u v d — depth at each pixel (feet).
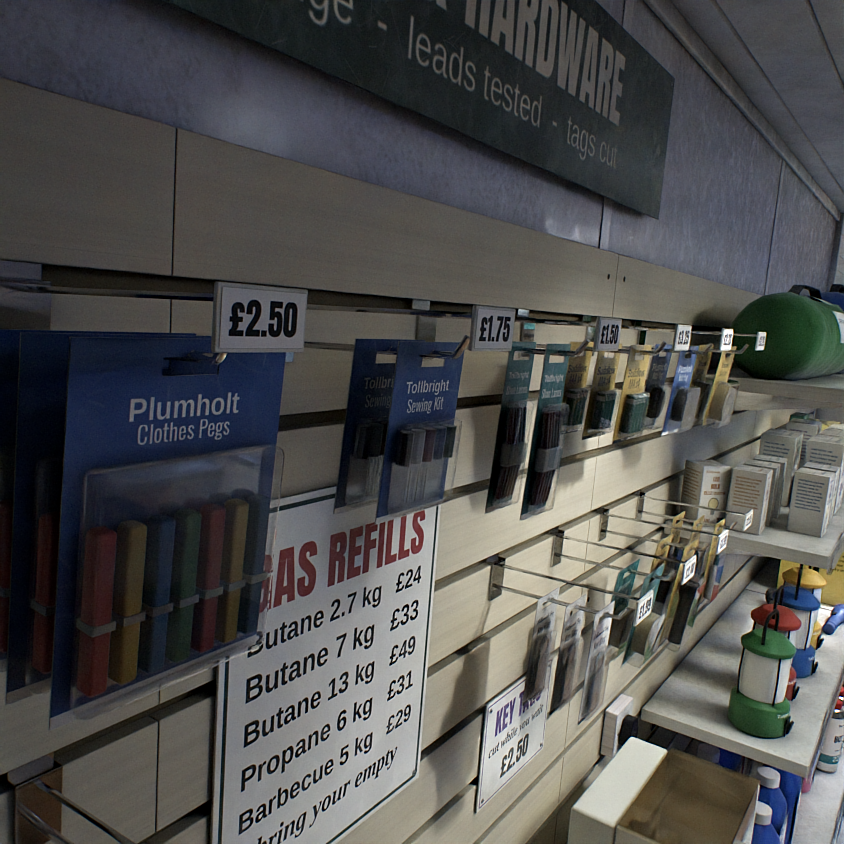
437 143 2.516
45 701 1.564
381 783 2.646
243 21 1.713
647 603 2.852
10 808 1.534
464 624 3.011
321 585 2.223
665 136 4.064
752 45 4.496
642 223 4.183
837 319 5.048
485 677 3.233
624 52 3.467
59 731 1.601
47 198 1.422
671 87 4.035
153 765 1.821
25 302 1.404
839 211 10.023
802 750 4.910
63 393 1.128
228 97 1.803
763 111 5.808
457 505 2.834
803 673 5.926
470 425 2.829
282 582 2.083
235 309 1.025
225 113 1.802
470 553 2.969
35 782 1.557
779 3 3.899
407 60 2.206
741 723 5.071
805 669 5.927
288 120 1.967
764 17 4.086
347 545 2.298
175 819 1.903
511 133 2.746
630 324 4.195
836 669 6.160
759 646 4.998
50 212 1.430
